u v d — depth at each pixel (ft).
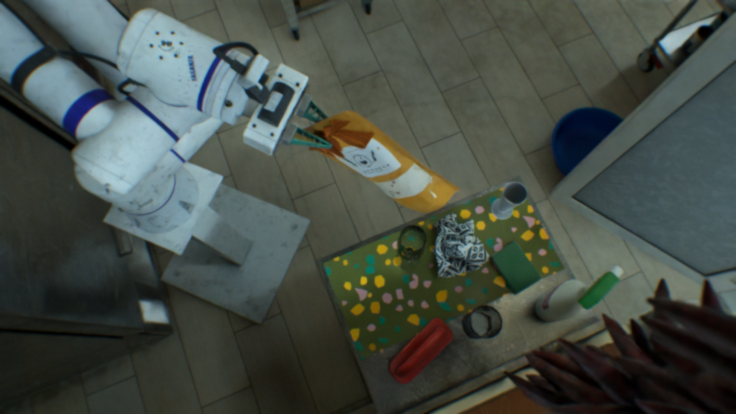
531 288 3.761
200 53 2.133
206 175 4.503
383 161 2.427
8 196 3.858
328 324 6.407
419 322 3.689
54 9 3.057
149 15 2.125
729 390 1.087
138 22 2.089
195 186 4.394
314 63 7.554
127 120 2.406
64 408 6.134
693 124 4.094
